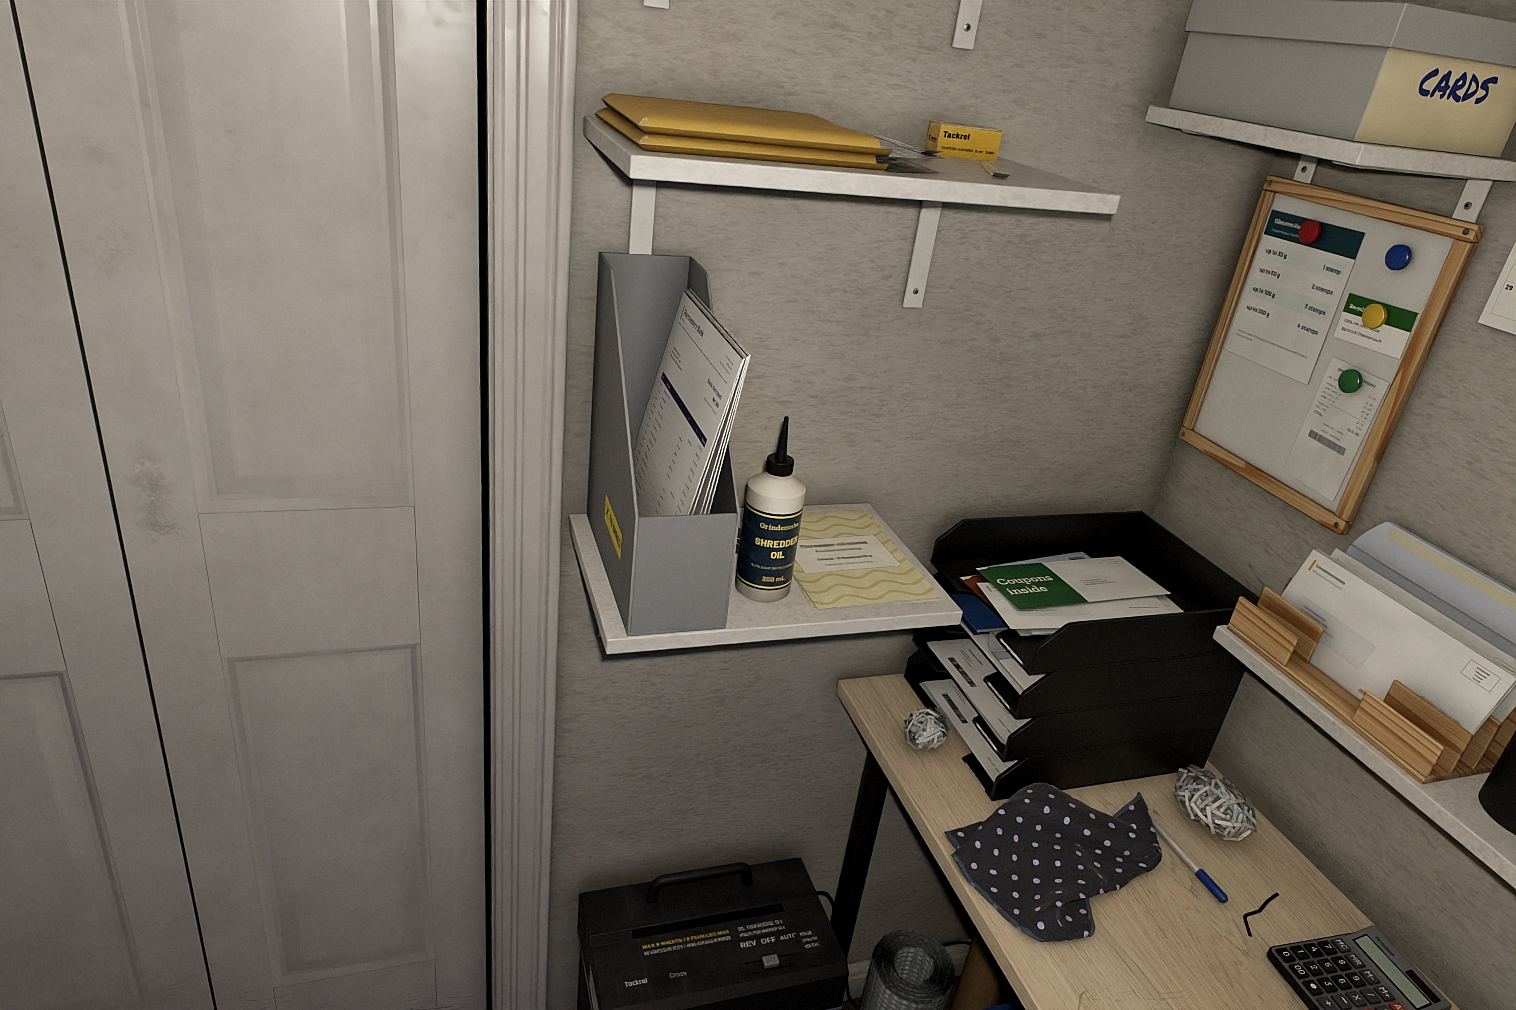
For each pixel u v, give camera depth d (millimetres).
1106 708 1187
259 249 946
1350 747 976
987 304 1188
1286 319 1197
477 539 1160
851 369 1173
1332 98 902
